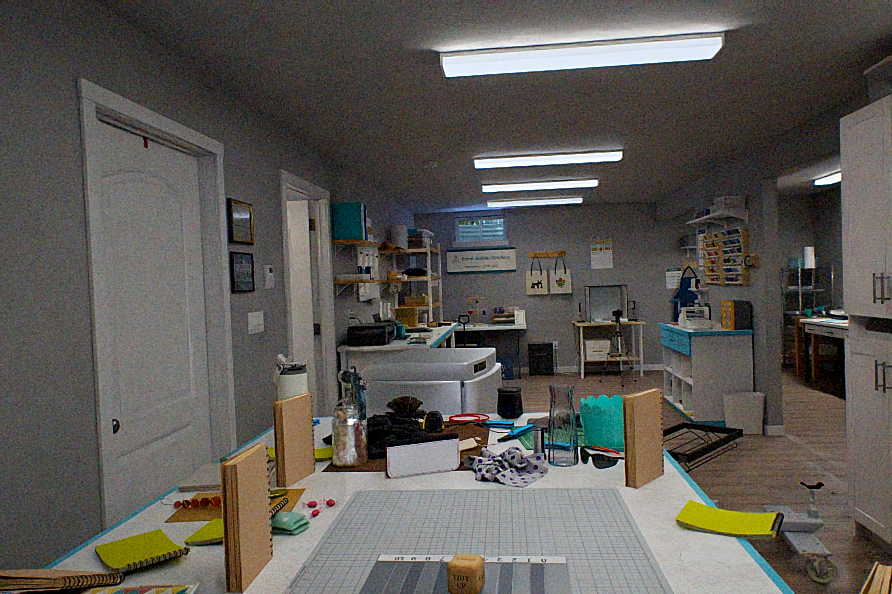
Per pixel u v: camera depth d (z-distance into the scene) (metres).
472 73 3.067
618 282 9.533
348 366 5.300
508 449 1.746
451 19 2.586
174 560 1.213
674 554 1.155
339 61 3.020
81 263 2.177
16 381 1.877
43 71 2.033
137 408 2.616
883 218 3.010
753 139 5.212
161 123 2.677
